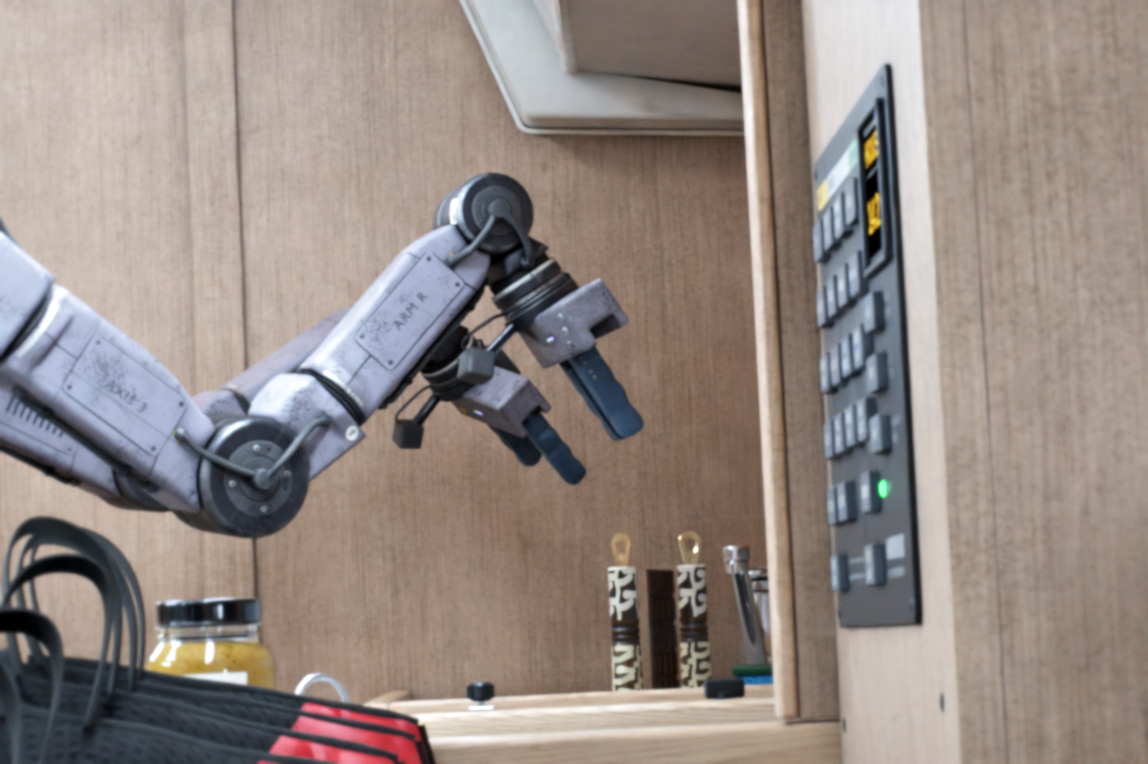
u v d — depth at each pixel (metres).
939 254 1.124
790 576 1.485
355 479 3.490
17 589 1.350
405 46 3.533
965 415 1.119
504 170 3.524
